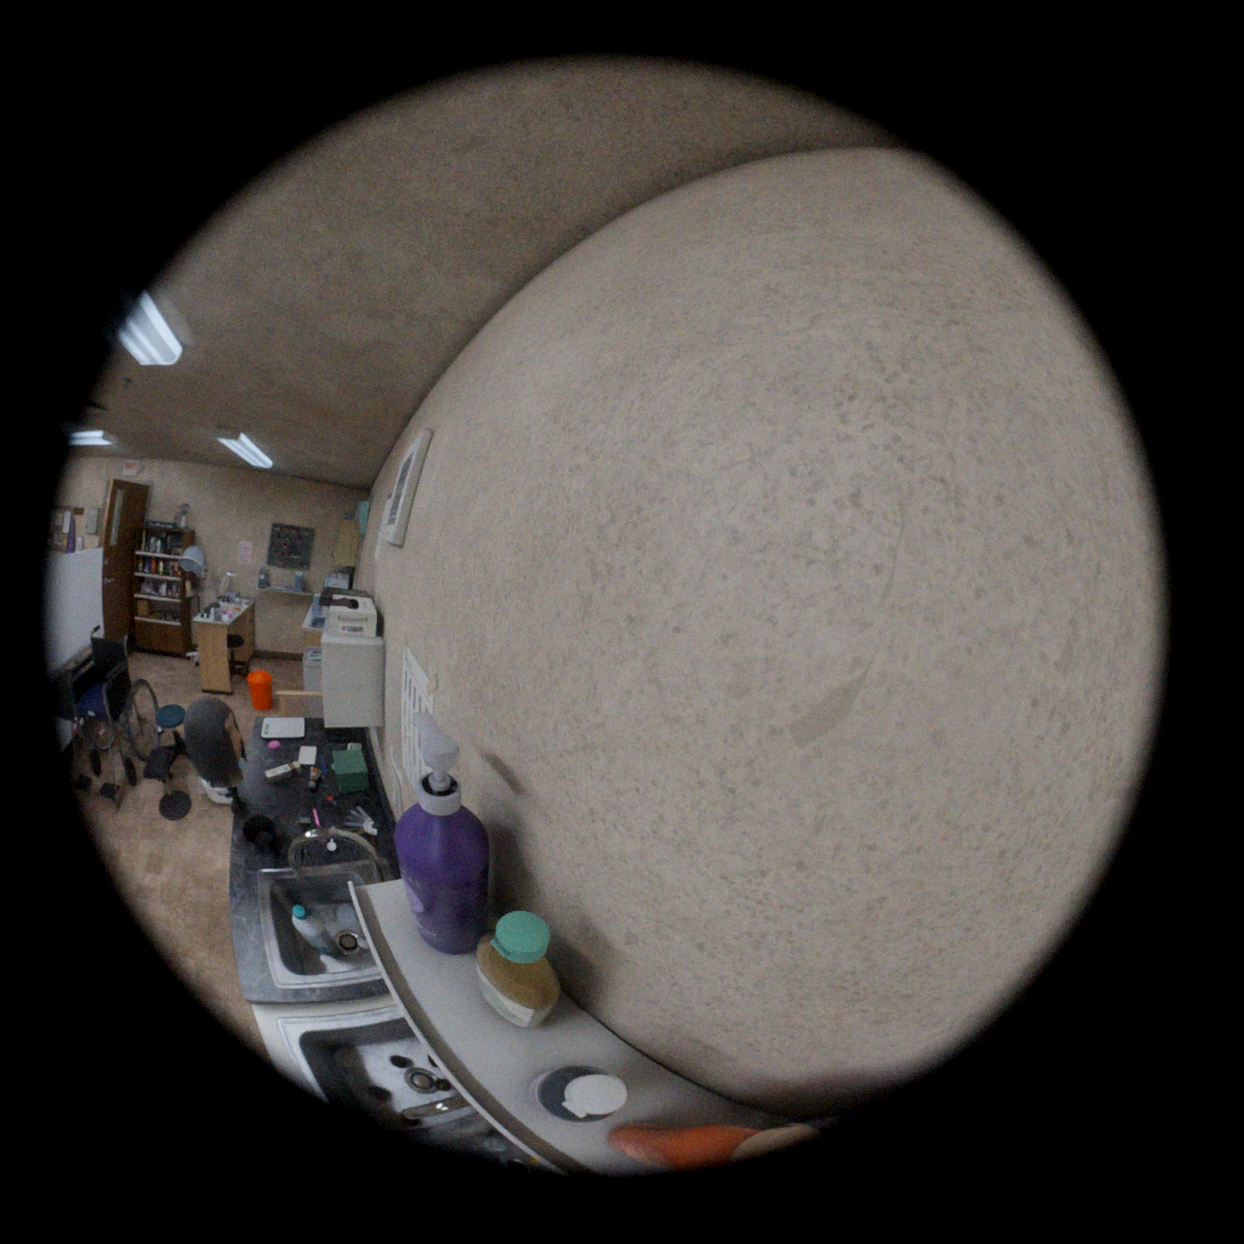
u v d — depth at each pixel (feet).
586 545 0.628
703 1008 0.292
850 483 0.306
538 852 0.671
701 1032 0.263
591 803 0.561
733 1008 0.256
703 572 0.450
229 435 2.822
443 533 1.311
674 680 0.468
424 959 0.521
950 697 0.208
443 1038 0.244
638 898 0.456
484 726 0.879
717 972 0.310
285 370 1.758
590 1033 0.389
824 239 0.234
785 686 0.355
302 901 1.204
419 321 1.607
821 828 0.287
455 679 1.057
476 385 1.398
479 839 0.651
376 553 3.627
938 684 0.222
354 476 8.057
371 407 3.208
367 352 1.909
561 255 1.054
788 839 0.313
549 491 0.739
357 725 2.168
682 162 0.338
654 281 0.554
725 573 0.426
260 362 1.392
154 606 3.662
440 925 0.551
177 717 2.282
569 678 0.630
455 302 1.443
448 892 0.544
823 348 0.306
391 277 1.029
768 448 0.384
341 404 2.984
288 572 8.889
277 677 7.827
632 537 0.548
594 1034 0.386
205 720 1.146
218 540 6.063
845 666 0.306
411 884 0.535
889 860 0.211
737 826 0.367
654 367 0.539
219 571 6.346
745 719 0.386
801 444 0.349
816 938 0.233
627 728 0.520
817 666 0.330
